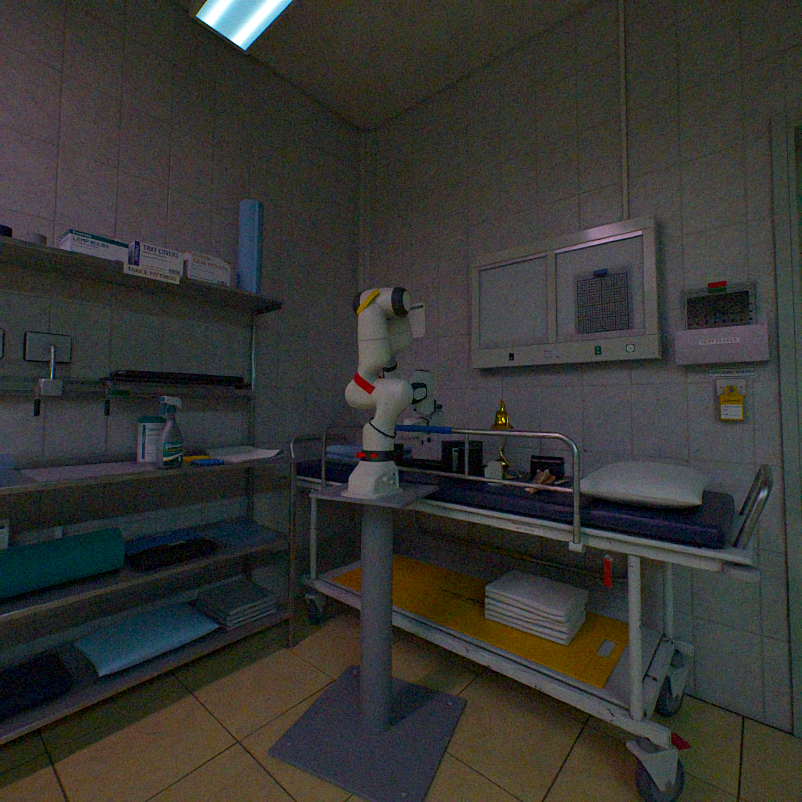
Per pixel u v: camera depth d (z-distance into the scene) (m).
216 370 2.110
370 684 1.415
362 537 1.468
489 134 2.318
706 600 1.609
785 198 1.500
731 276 1.600
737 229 1.594
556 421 2.016
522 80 2.201
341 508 2.709
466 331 2.364
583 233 1.885
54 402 1.618
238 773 1.269
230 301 2.067
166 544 1.657
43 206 1.607
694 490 1.185
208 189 2.098
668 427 1.715
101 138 1.756
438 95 2.563
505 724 1.473
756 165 1.566
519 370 2.150
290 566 1.943
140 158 1.866
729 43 1.634
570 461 1.965
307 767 1.277
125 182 1.820
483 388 2.282
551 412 2.034
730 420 1.585
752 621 1.520
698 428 1.649
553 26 2.104
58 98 1.651
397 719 1.476
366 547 1.447
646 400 1.771
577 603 1.569
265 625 1.834
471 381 2.330
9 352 1.524
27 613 1.245
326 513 2.615
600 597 1.854
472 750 1.360
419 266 2.603
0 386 1.416
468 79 2.423
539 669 1.373
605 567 1.201
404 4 1.998
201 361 2.054
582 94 1.995
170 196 1.960
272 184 2.379
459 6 2.005
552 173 2.076
